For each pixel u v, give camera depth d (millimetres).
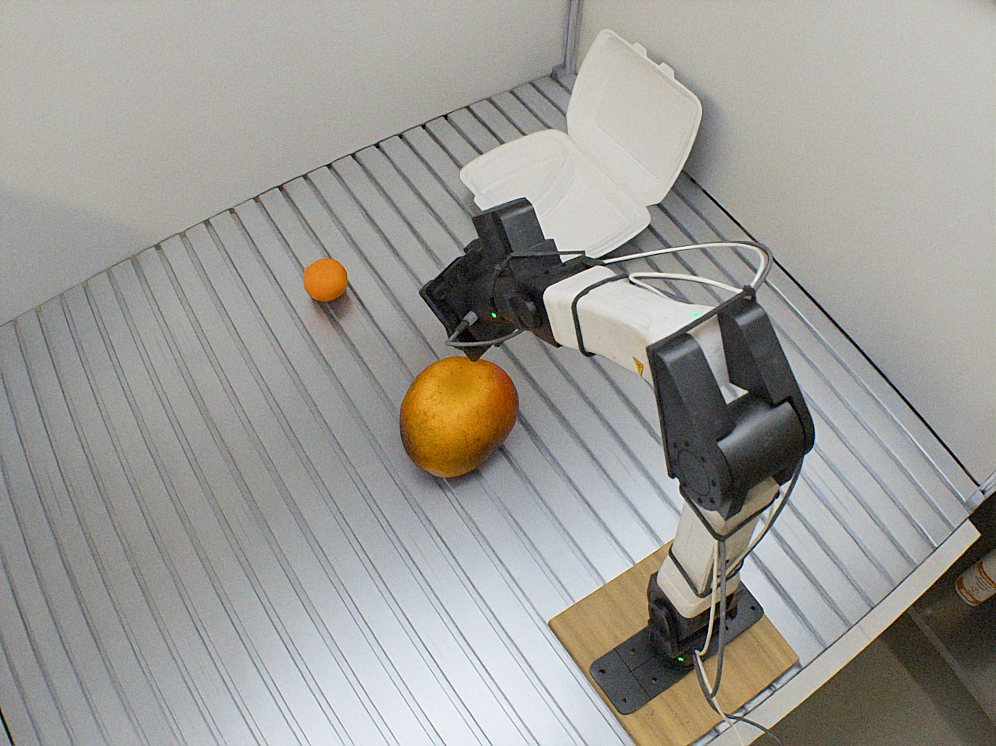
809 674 882
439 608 938
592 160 1263
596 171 1258
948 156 839
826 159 1021
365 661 889
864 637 904
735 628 886
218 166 1175
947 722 1627
